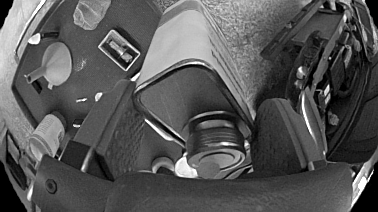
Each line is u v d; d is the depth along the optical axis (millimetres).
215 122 81
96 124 52
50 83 361
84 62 380
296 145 54
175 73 65
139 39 401
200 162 80
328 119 1031
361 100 830
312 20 1073
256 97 1596
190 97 74
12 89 280
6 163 652
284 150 61
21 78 313
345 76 911
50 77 309
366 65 918
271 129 75
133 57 408
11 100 907
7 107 883
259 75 1527
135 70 423
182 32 79
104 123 53
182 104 77
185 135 91
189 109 79
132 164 77
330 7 971
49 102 377
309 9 918
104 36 374
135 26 387
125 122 65
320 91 857
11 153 915
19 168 1020
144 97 74
